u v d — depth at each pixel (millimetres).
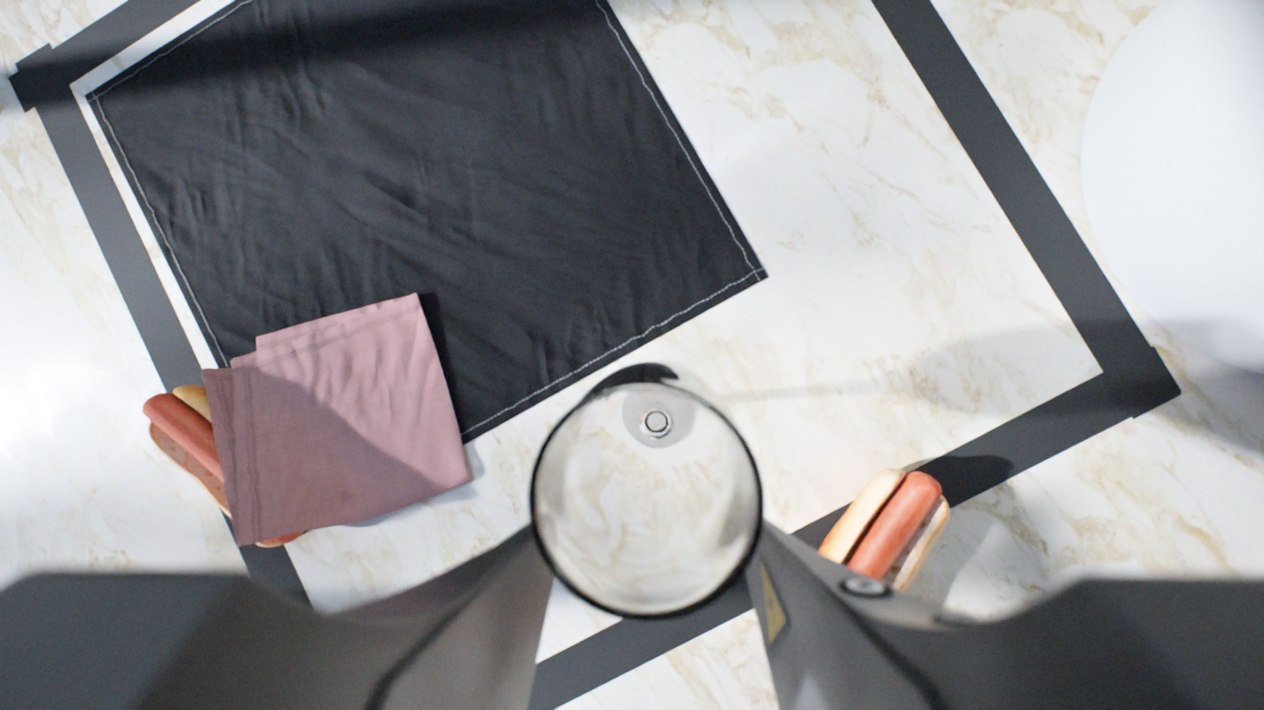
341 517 310
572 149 330
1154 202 258
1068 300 303
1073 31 308
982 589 302
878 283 313
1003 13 312
